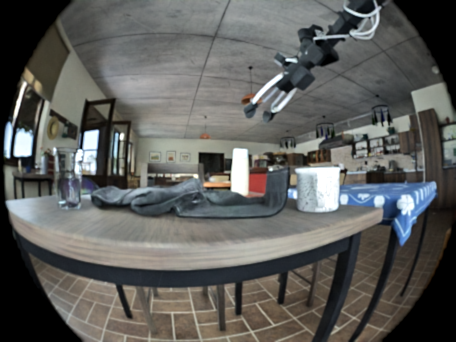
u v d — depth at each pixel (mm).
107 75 2853
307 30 375
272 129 7734
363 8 206
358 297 775
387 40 1494
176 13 1694
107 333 438
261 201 412
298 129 7552
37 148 1379
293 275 1326
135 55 2461
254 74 3427
